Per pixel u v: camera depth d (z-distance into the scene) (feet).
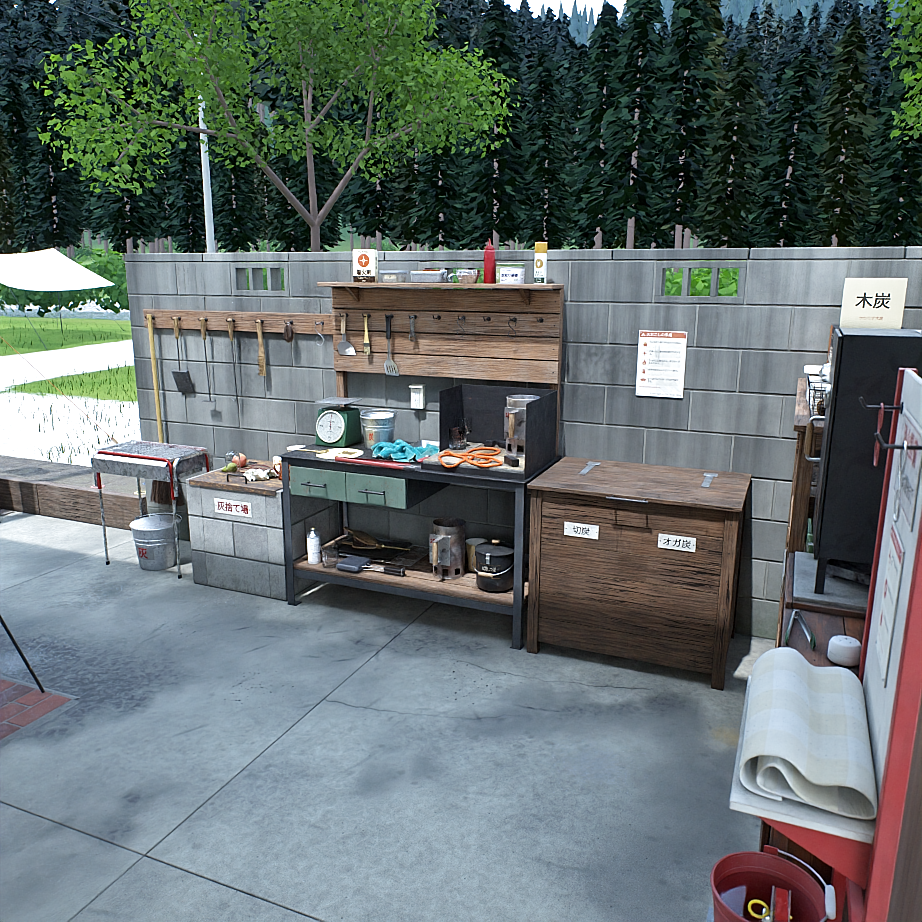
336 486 12.610
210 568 14.174
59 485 18.073
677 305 11.797
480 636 12.355
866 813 4.290
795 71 146.270
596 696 10.601
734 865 6.014
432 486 13.012
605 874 7.440
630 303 12.074
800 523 7.892
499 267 12.174
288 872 7.445
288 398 14.921
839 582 7.007
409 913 6.973
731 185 155.487
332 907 7.035
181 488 16.463
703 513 10.381
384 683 10.913
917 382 4.445
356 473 12.436
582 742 9.551
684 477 11.606
